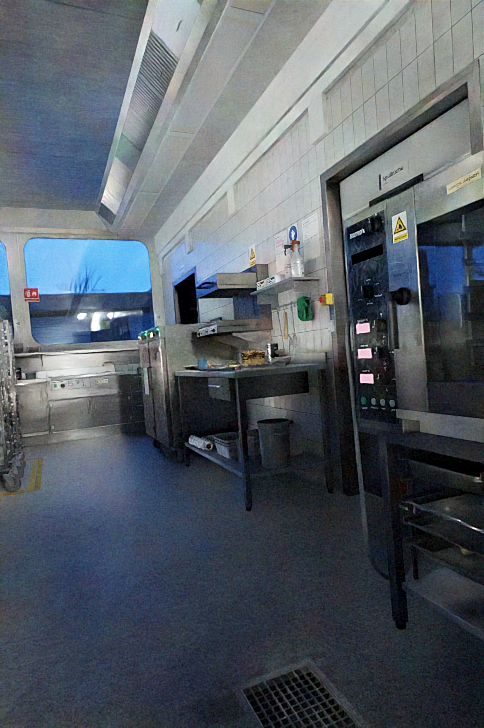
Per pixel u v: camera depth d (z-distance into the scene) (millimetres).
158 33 3202
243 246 4418
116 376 6651
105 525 2949
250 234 4249
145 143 4464
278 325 3881
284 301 3749
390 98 2478
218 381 3283
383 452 1639
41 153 4986
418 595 1568
